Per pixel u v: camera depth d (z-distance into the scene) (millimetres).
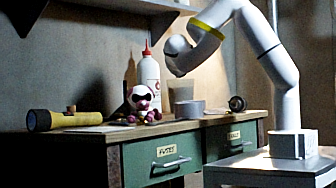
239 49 2389
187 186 2030
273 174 1178
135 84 1764
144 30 1815
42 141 1148
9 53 1323
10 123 1321
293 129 1354
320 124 2178
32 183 1266
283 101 1351
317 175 1129
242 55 2382
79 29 1541
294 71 1262
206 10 1368
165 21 1797
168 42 1372
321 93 2168
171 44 1367
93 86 1587
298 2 2206
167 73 1931
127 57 1731
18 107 1343
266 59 1255
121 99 1699
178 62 1366
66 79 1491
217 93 2256
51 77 1442
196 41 1372
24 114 1359
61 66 1476
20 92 1350
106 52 1642
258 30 1252
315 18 2165
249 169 1214
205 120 1367
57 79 1461
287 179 1161
